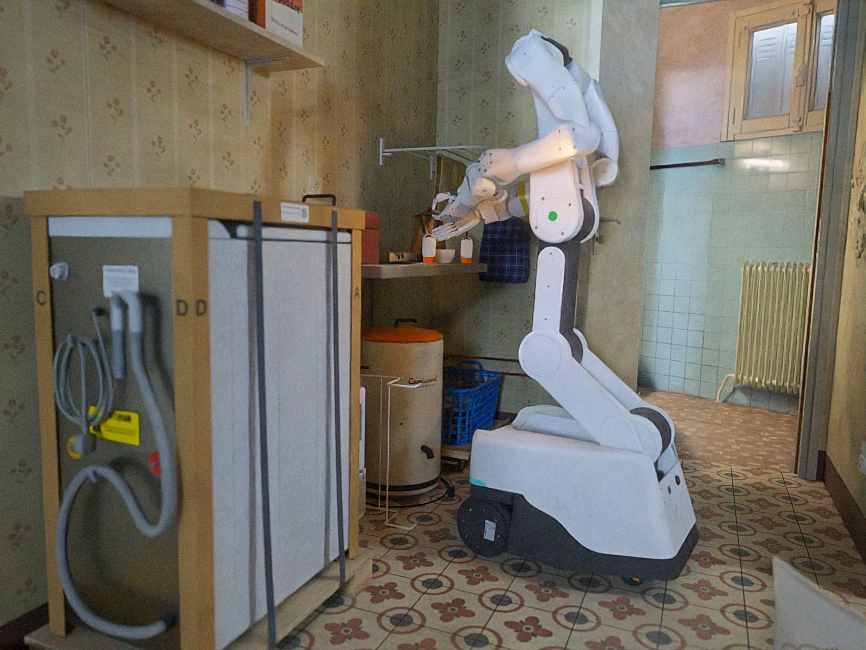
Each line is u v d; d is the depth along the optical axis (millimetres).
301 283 1470
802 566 1971
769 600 1770
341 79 2424
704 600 1763
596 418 1899
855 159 2542
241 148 1940
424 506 2370
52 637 1379
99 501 1304
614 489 1784
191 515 1203
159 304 1192
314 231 1509
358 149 2572
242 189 1956
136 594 1289
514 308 3198
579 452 1816
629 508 1772
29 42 1328
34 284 1311
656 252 4514
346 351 1676
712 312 4243
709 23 4154
